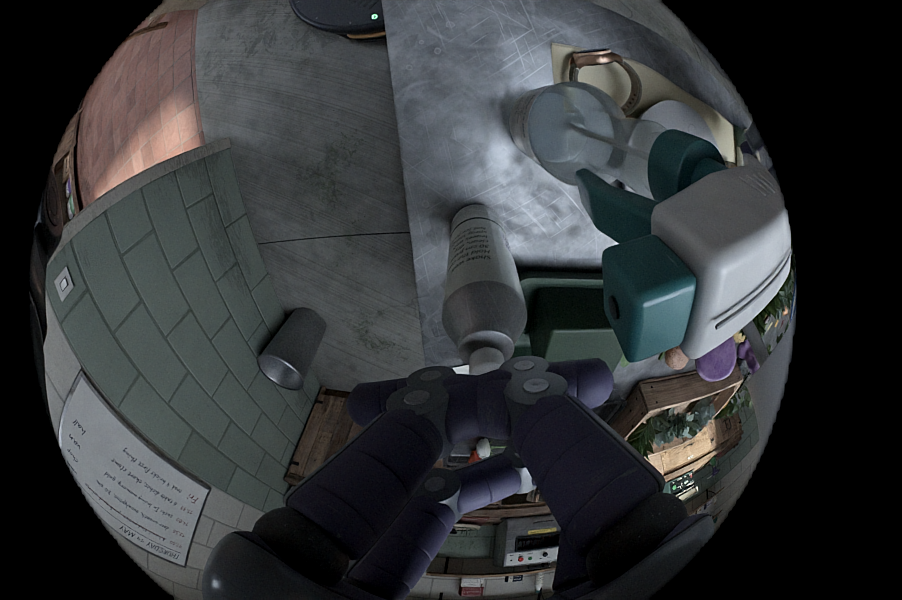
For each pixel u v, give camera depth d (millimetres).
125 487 371
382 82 880
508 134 221
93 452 280
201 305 1040
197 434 909
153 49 550
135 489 423
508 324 147
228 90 896
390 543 67
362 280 1485
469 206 265
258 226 1373
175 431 780
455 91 204
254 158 1132
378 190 1176
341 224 1304
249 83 882
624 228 53
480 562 1319
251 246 1396
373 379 2013
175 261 873
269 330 1580
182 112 947
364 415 98
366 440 68
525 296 320
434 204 277
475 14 149
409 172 261
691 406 417
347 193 1203
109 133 921
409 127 233
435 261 317
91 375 402
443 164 251
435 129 231
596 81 162
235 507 998
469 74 192
